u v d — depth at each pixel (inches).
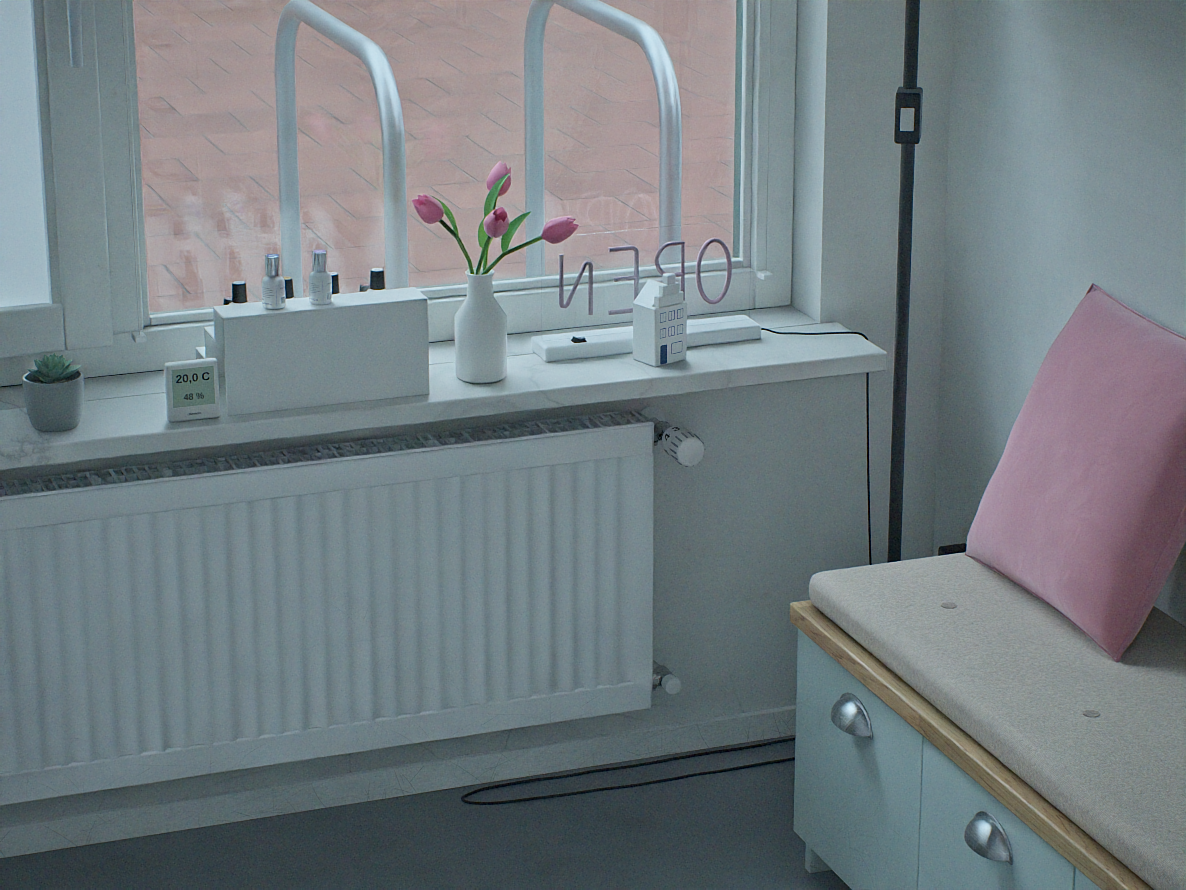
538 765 171.63
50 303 157.89
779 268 172.28
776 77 168.50
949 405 172.94
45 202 155.77
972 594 150.55
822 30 164.92
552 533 163.57
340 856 161.77
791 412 170.95
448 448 159.82
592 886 158.33
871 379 172.15
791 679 176.49
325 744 162.49
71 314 157.45
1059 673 140.69
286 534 158.12
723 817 166.41
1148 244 149.42
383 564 160.66
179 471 156.08
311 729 161.97
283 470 156.70
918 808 143.68
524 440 161.19
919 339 172.47
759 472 171.41
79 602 154.95
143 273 159.63
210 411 152.57
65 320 157.46
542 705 166.53
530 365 161.78
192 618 157.69
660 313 160.65
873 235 169.31
